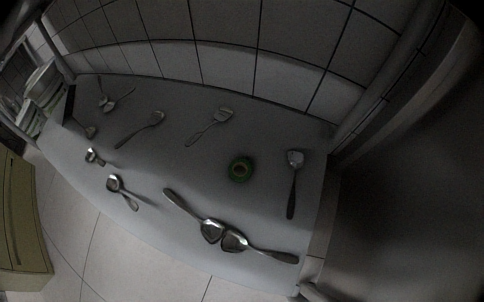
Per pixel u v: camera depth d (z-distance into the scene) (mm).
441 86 151
